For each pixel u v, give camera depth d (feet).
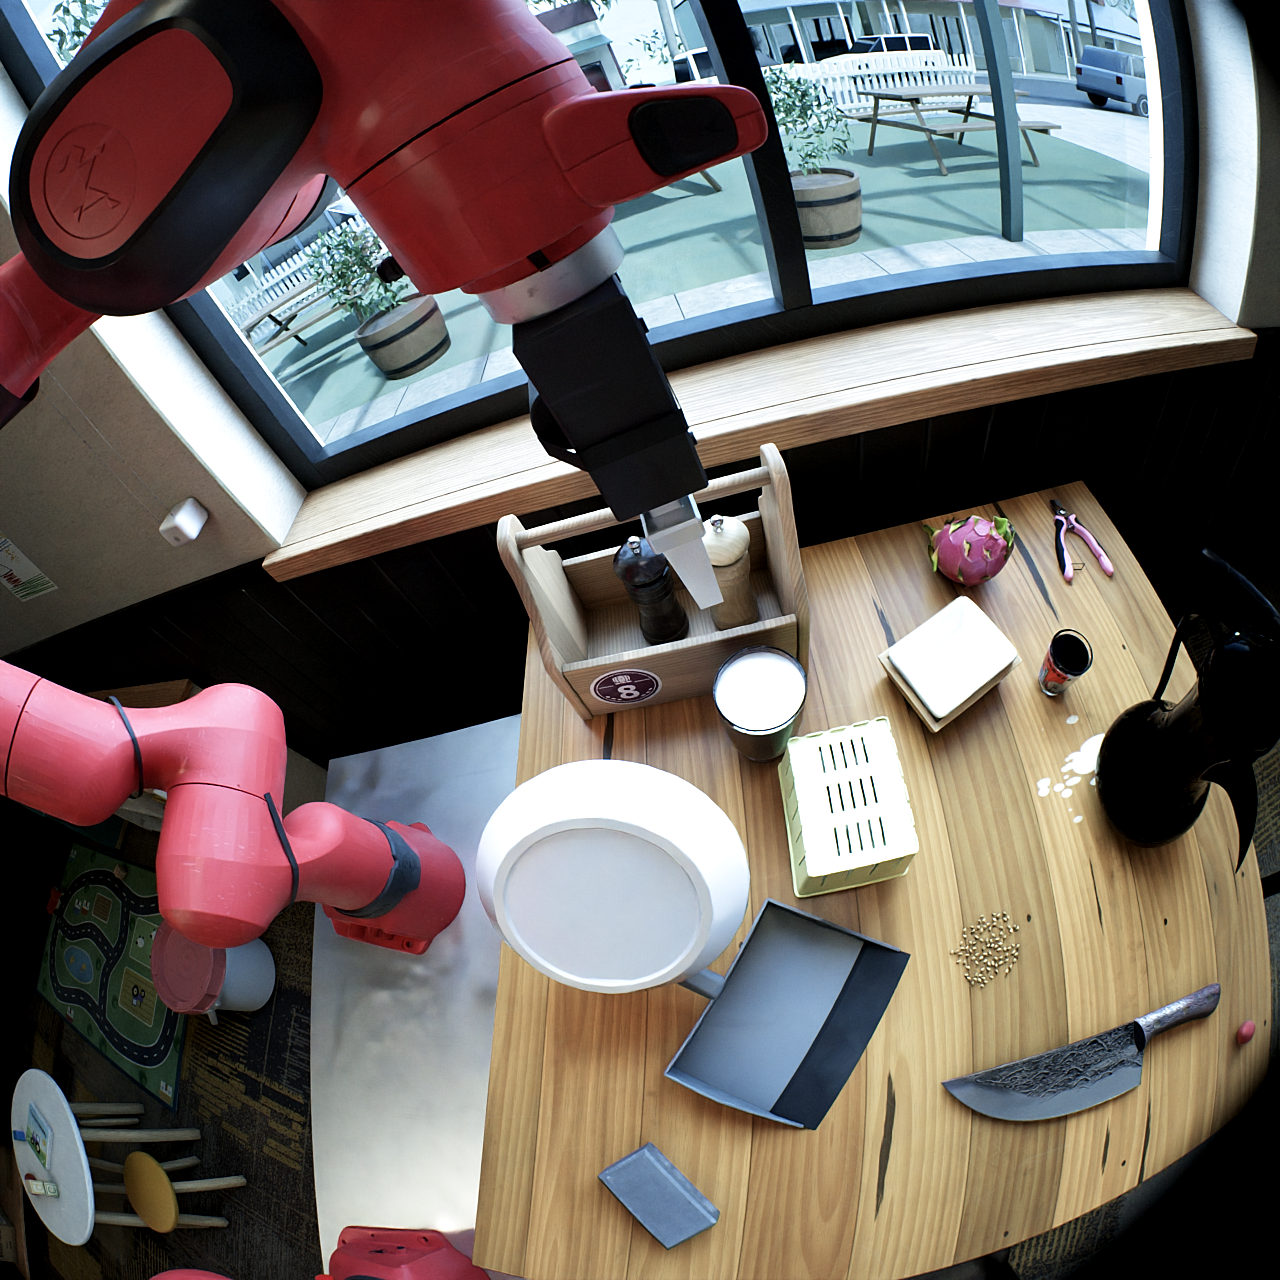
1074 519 1.418
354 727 4.230
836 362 1.806
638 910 1.037
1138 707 0.850
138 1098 3.014
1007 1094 0.529
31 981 4.502
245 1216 1.975
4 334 0.567
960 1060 0.692
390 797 2.452
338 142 0.378
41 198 0.275
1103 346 1.236
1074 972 0.657
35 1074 2.010
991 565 1.346
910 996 0.894
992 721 1.252
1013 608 1.418
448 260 0.467
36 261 0.325
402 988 1.775
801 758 1.238
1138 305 1.234
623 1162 0.824
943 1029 0.781
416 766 2.518
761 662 1.431
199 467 2.194
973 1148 0.477
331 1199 1.091
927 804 1.217
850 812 1.091
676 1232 0.613
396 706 3.826
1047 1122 0.396
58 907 5.313
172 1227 1.358
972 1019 0.754
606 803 1.081
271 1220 1.963
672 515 0.714
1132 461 1.595
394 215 0.441
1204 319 0.973
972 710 1.309
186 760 1.238
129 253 0.334
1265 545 1.630
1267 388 0.900
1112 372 1.243
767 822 1.419
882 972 0.973
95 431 2.033
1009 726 1.211
